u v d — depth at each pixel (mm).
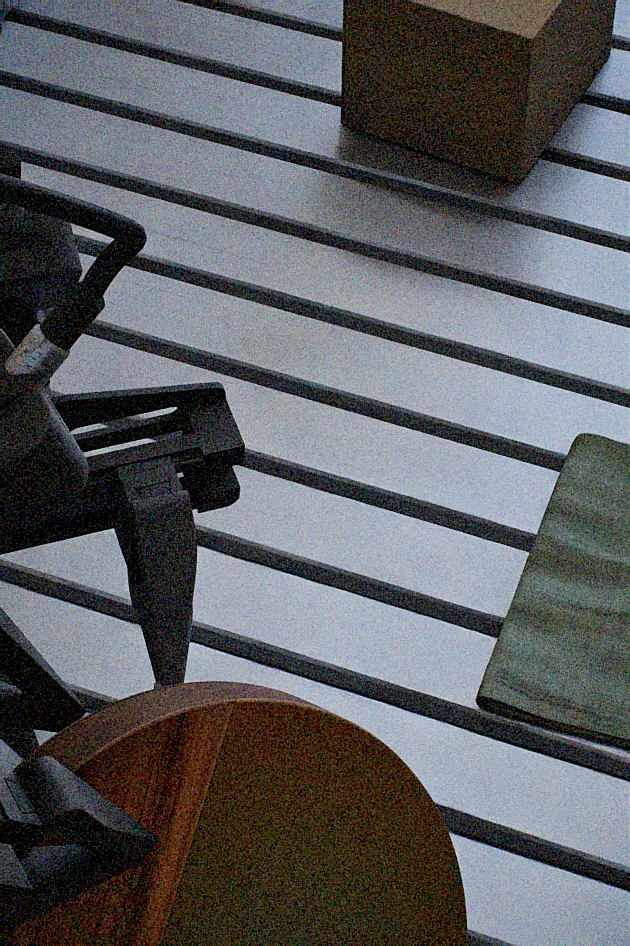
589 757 1004
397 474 1099
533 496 1091
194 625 1043
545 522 1070
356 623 1042
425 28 1191
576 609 1042
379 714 1011
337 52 1297
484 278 1188
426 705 1021
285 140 1249
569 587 1049
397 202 1219
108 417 892
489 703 1013
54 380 1135
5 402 630
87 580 1056
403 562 1065
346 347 1151
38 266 819
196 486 912
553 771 993
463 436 1122
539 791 986
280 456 1105
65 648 1032
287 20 1318
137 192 1235
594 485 1085
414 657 1031
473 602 1050
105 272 623
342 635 1038
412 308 1169
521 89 1189
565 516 1072
